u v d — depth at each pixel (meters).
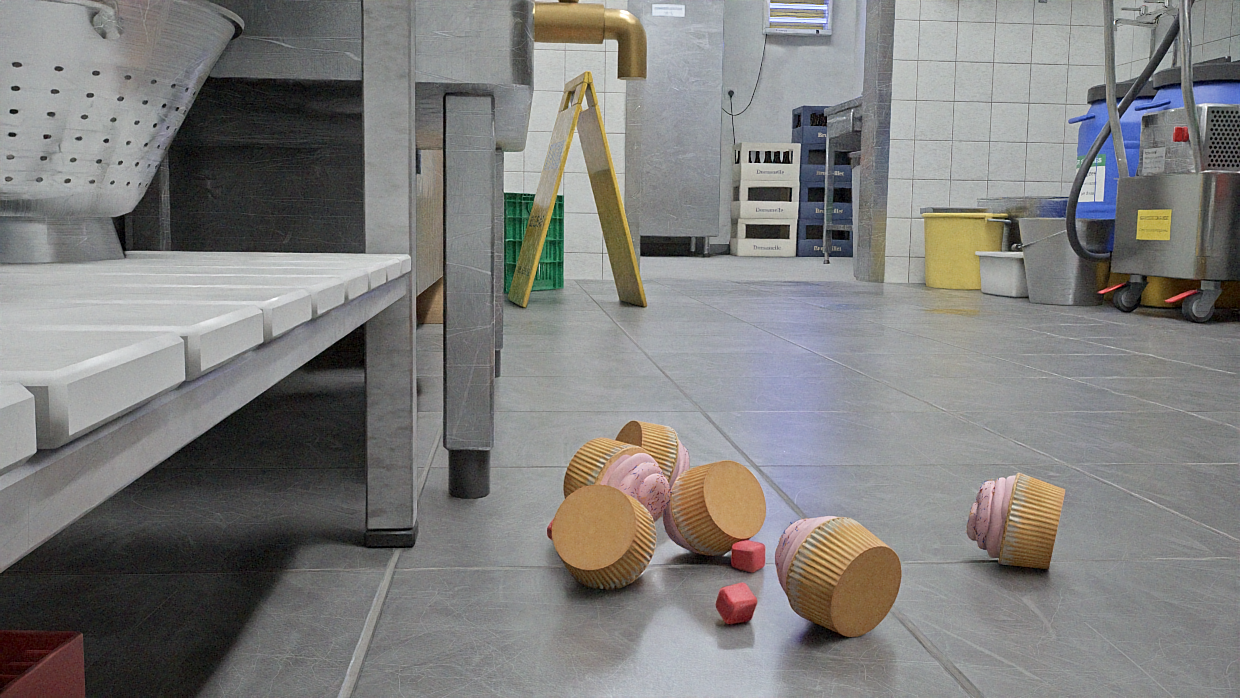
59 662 0.460
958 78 4.368
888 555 0.616
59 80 0.509
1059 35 4.386
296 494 0.918
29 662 0.447
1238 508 0.919
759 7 7.731
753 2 7.723
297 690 0.539
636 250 4.315
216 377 0.276
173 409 0.241
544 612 0.651
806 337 2.245
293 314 0.350
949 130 4.387
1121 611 0.668
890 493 0.952
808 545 0.618
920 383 1.617
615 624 0.634
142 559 0.740
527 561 0.748
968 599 0.685
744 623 0.638
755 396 1.473
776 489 0.961
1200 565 0.762
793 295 3.544
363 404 1.364
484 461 0.915
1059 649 0.606
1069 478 1.020
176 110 0.587
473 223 0.885
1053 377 1.703
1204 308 2.710
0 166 0.514
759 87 7.790
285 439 1.143
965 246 3.979
